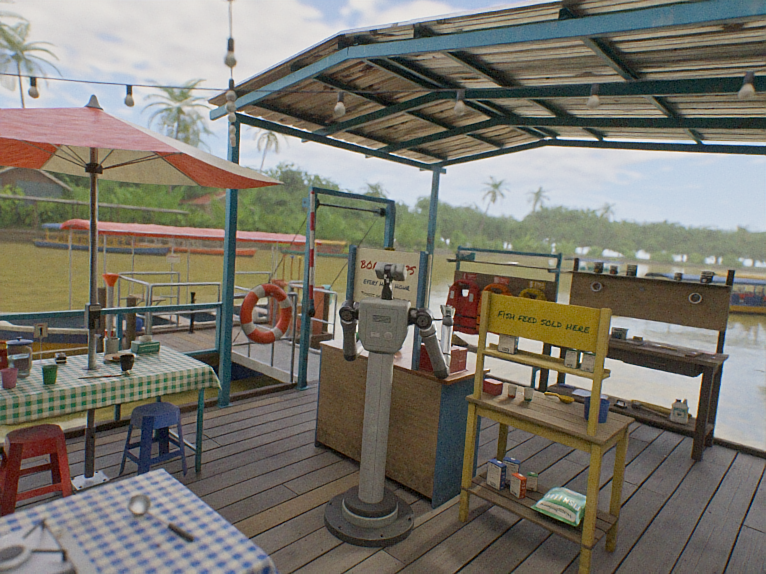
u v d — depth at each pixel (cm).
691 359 422.0
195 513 164.0
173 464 349.1
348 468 360.1
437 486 313.5
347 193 547.0
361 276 358.0
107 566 137.2
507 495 294.5
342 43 340.5
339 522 284.5
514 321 276.9
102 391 284.9
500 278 595.1
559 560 273.7
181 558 142.0
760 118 355.0
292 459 368.3
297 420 444.1
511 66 341.4
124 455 329.2
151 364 329.0
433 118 507.0
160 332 745.7
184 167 366.1
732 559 289.6
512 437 441.8
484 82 392.3
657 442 458.1
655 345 462.6
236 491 318.9
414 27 295.1
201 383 329.3
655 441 460.1
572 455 413.7
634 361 454.7
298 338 762.9
